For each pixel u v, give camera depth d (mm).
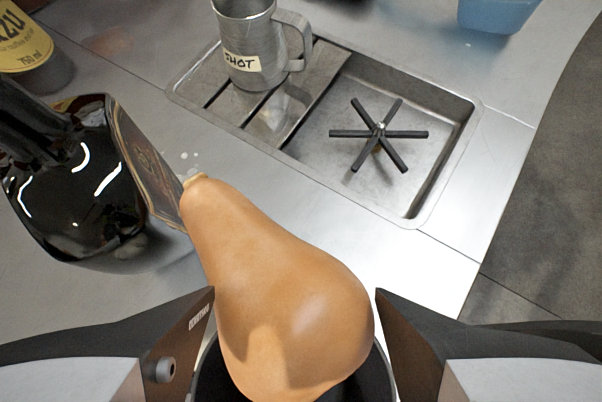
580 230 1235
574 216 1258
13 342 75
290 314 110
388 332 112
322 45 411
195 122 366
